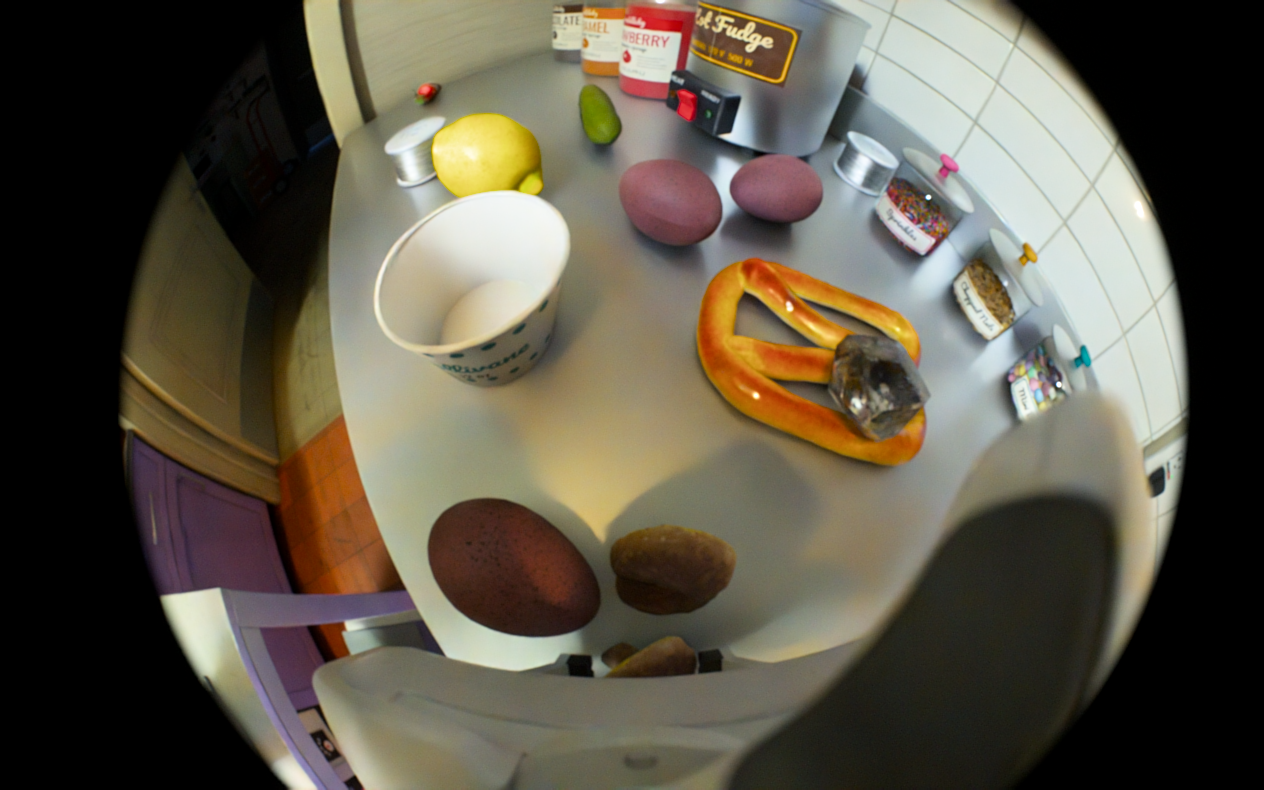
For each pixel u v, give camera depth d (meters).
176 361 0.320
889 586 0.182
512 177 0.223
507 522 0.134
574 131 0.316
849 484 0.206
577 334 0.225
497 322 0.218
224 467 0.553
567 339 0.223
